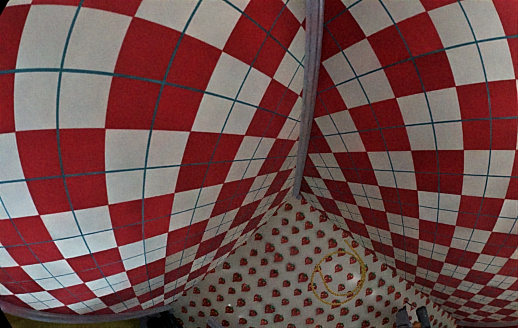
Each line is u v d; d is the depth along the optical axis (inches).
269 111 10.54
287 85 10.21
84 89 2.82
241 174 12.57
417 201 10.01
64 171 3.17
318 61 9.60
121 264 7.45
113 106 3.93
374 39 6.16
